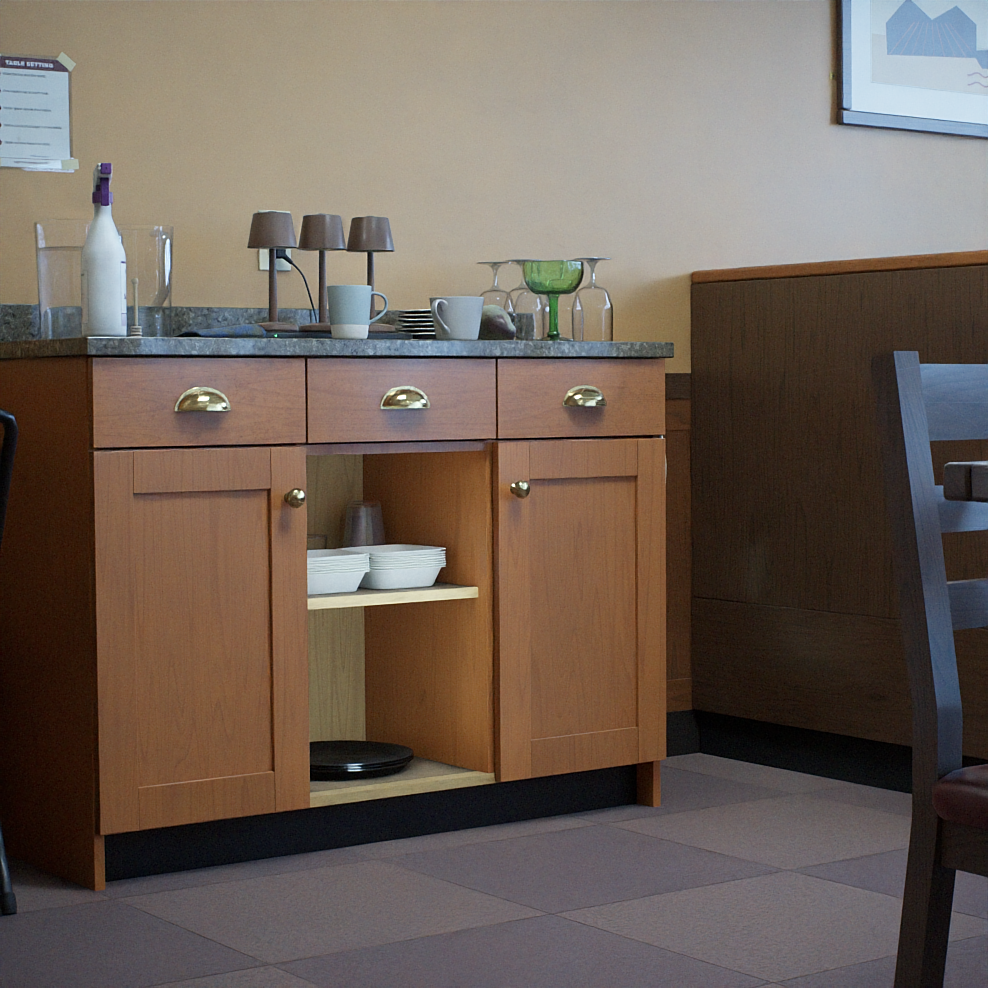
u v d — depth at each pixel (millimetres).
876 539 4361
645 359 4147
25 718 3737
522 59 4511
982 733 4149
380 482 4255
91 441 3491
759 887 3532
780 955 3104
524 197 4527
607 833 3977
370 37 4293
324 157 4242
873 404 4355
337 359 3747
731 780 4507
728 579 4725
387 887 3554
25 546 3712
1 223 3857
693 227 4799
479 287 4468
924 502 2006
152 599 3565
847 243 5076
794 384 4538
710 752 4822
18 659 3752
